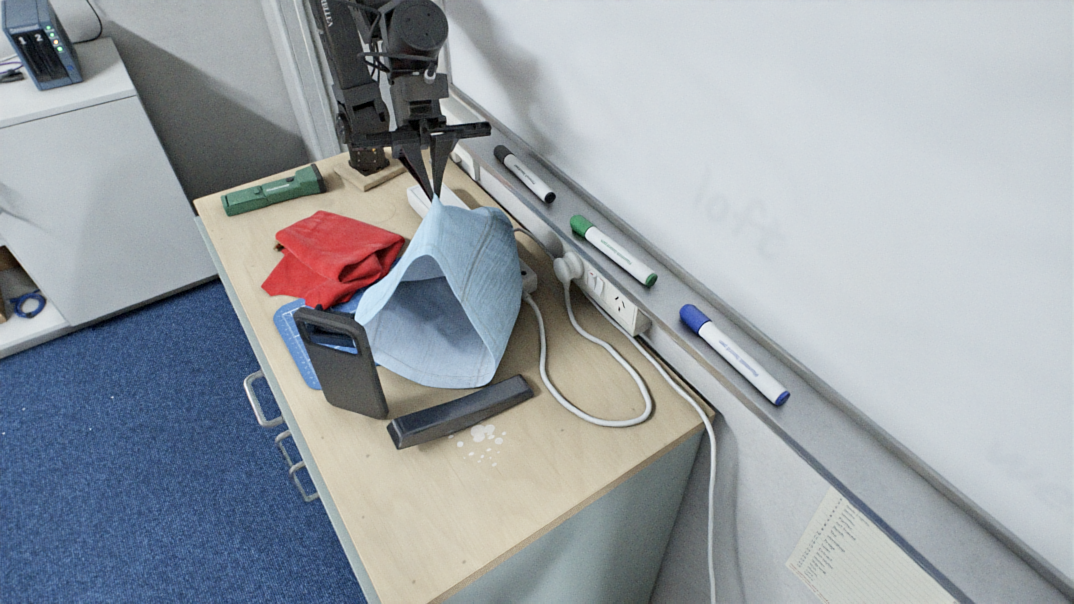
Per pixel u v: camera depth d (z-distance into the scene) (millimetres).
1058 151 363
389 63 725
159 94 2067
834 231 516
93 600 1416
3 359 1917
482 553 641
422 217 1031
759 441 734
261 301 900
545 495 686
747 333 651
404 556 638
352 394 730
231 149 2304
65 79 1645
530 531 657
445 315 864
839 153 483
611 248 723
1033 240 393
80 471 1646
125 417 1766
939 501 517
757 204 575
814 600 768
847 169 483
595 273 839
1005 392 447
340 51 963
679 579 1084
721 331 630
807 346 593
